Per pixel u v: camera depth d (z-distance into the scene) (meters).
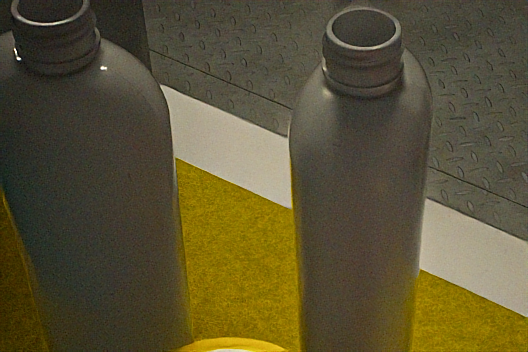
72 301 0.389
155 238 0.367
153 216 0.361
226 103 1.874
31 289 0.406
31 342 0.446
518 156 1.797
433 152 1.799
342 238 0.339
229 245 0.486
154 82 0.345
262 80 1.919
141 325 0.392
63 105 0.331
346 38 0.337
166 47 1.978
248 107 1.868
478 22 2.053
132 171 0.345
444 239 0.495
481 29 2.038
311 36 2.012
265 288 0.469
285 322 0.456
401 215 0.347
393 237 0.350
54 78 0.333
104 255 0.368
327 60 0.326
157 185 0.354
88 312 0.390
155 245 0.369
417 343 0.450
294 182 0.339
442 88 1.915
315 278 0.356
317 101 0.330
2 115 0.340
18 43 0.329
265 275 0.474
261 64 1.951
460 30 2.035
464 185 1.746
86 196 0.350
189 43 1.988
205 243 0.486
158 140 0.344
